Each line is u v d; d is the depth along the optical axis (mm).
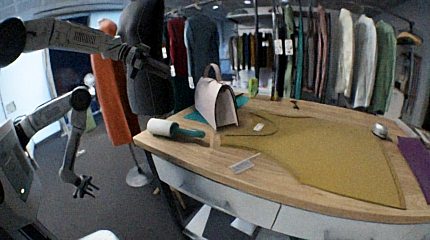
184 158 409
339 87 828
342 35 681
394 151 309
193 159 404
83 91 503
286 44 863
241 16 2419
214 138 495
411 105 1269
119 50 441
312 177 302
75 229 829
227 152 424
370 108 746
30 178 264
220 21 7143
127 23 642
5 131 174
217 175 356
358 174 275
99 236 657
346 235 248
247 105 756
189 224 859
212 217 904
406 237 121
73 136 515
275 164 364
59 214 904
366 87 659
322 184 279
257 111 672
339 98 2398
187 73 1504
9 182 144
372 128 466
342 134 447
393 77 479
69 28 241
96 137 2399
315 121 552
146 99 820
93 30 327
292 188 289
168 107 882
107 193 1293
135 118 1232
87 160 1775
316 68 888
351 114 607
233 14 2468
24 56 1375
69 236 742
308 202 254
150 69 518
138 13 616
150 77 780
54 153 1879
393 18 1392
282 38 975
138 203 1226
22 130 310
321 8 631
